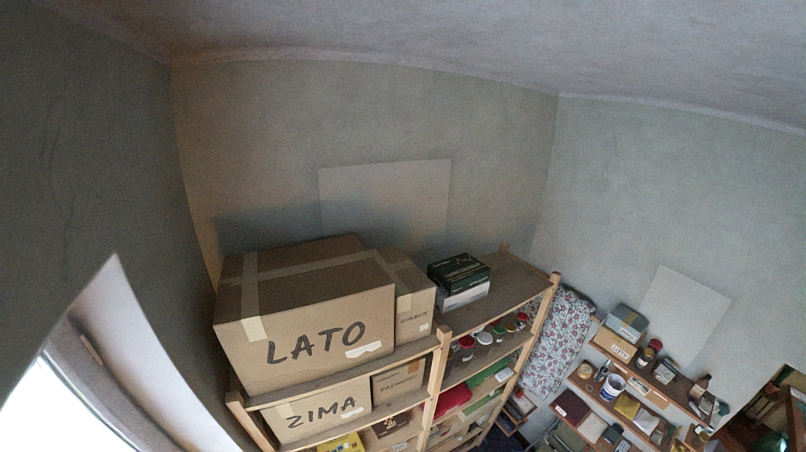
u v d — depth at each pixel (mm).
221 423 527
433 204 1226
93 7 193
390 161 1049
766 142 490
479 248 1500
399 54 874
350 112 907
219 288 656
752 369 519
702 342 773
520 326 1377
